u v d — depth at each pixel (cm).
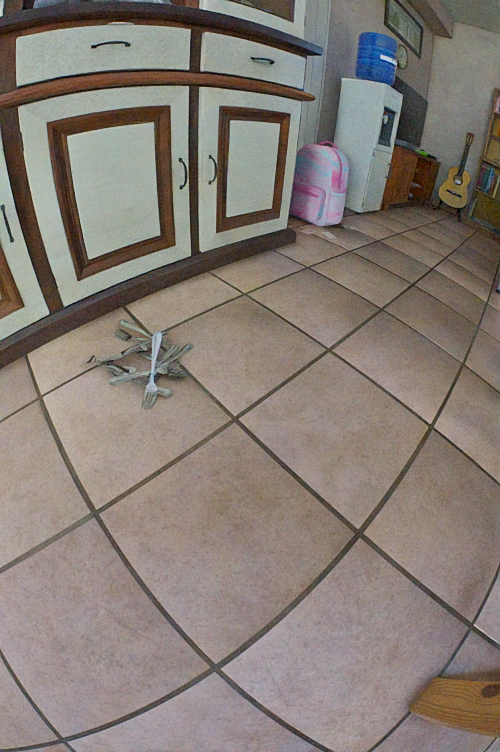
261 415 62.9
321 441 58.9
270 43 56.6
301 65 66.8
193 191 82.6
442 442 58.6
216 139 72.6
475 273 134.0
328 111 142.0
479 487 49.9
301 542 44.8
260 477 53.2
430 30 116.3
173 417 61.4
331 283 103.2
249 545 44.3
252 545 44.3
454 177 217.1
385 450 57.5
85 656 27.6
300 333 82.2
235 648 32.0
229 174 84.7
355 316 89.8
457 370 75.7
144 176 67.5
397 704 21.4
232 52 52.8
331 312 90.3
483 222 215.6
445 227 198.9
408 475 53.2
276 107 75.6
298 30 56.4
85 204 61.7
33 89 32.6
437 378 72.9
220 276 101.7
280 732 20.5
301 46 58.1
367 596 37.4
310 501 50.0
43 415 58.8
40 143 43.5
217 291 94.8
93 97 43.6
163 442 57.1
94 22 28.6
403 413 64.3
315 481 52.8
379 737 16.8
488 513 45.3
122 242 76.2
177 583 39.1
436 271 124.7
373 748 15.1
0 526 40.1
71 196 58.0
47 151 46.0
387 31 105.9
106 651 29.1
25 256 58.1
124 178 64.2
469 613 31.2
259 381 69.3
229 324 83.3
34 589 33.8
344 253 124.5
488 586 34.0
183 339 78.1
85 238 67.6
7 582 33.1
